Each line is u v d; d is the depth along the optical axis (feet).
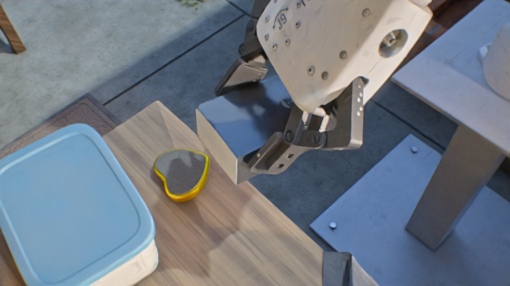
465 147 3.477
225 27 6.612
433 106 2.901
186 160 2.094
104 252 1.606
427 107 5.680
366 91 1.079
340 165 5.252
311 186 5.111
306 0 1.085
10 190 1.754
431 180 3.996
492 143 2.726
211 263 1.921
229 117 1.261
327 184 5.119
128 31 6.589
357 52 0.984
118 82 6.053
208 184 2.130
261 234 1.985
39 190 1.750
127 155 2.233
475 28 3.243
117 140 2.284
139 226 1.651
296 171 5.223
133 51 6.364
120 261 1.585
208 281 1.880
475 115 2.825
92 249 1.613
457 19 5.495
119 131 2.315
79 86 6.032
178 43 6.430
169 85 6.002
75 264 1.585
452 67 3.047
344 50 0.997
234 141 1.206
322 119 1.146
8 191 1.752
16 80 6.120
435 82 2.980
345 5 1.000
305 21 1.078
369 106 5.715
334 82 1.021
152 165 2.197
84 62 6.270
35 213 1.697
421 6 0.992
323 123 1.149
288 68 1.112
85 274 1.558
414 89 2.953
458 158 3.599
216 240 1.976
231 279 1.881
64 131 1.893
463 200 3.841
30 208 1.709
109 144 2.272
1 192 1.750
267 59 1.321
